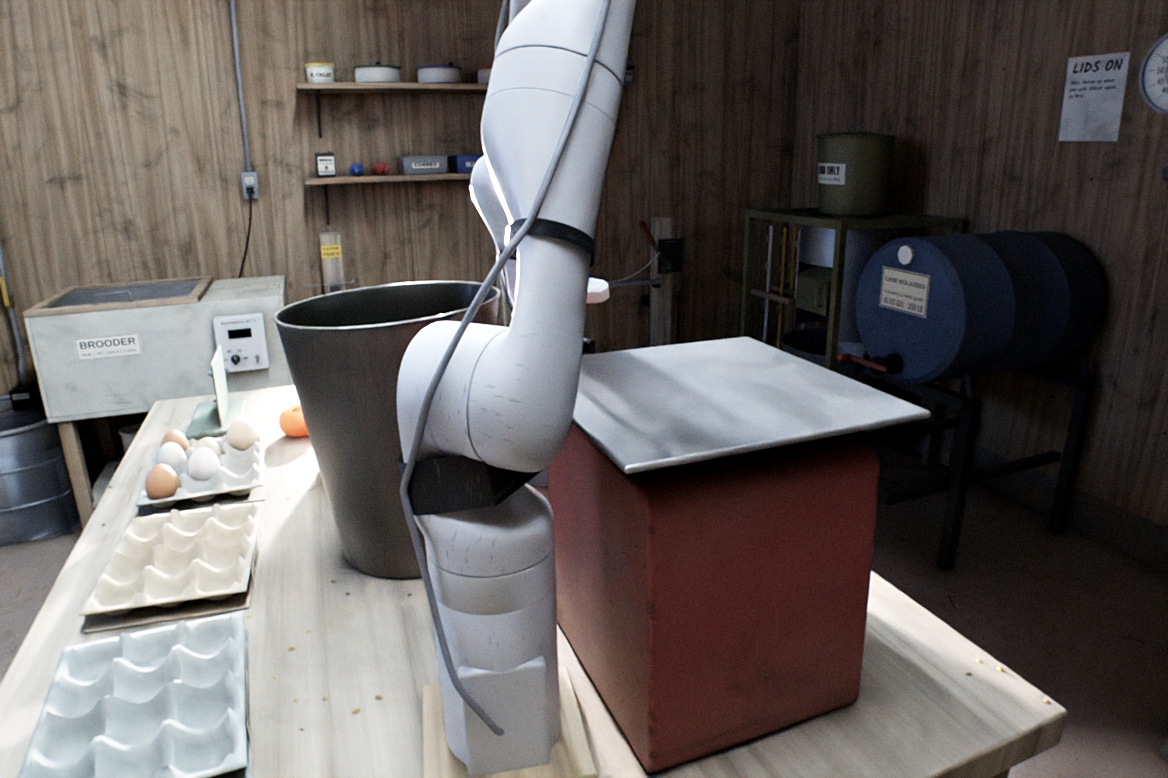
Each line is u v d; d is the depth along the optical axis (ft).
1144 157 7.038
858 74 10.725
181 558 2.612
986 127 8.775
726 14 11.317
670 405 1.784
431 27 9.767
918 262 7.098
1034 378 8.581
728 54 11.516
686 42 11.198
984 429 9.369
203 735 1.778
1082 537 8.050
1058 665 5.980
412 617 2.382
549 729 1.767
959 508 7.291
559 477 2.137
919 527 8.396
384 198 10.160
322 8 9.197
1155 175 6.960
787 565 1.747
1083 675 5.841
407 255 10.496
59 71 8.275
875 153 8.957
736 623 1.725
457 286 2.953
